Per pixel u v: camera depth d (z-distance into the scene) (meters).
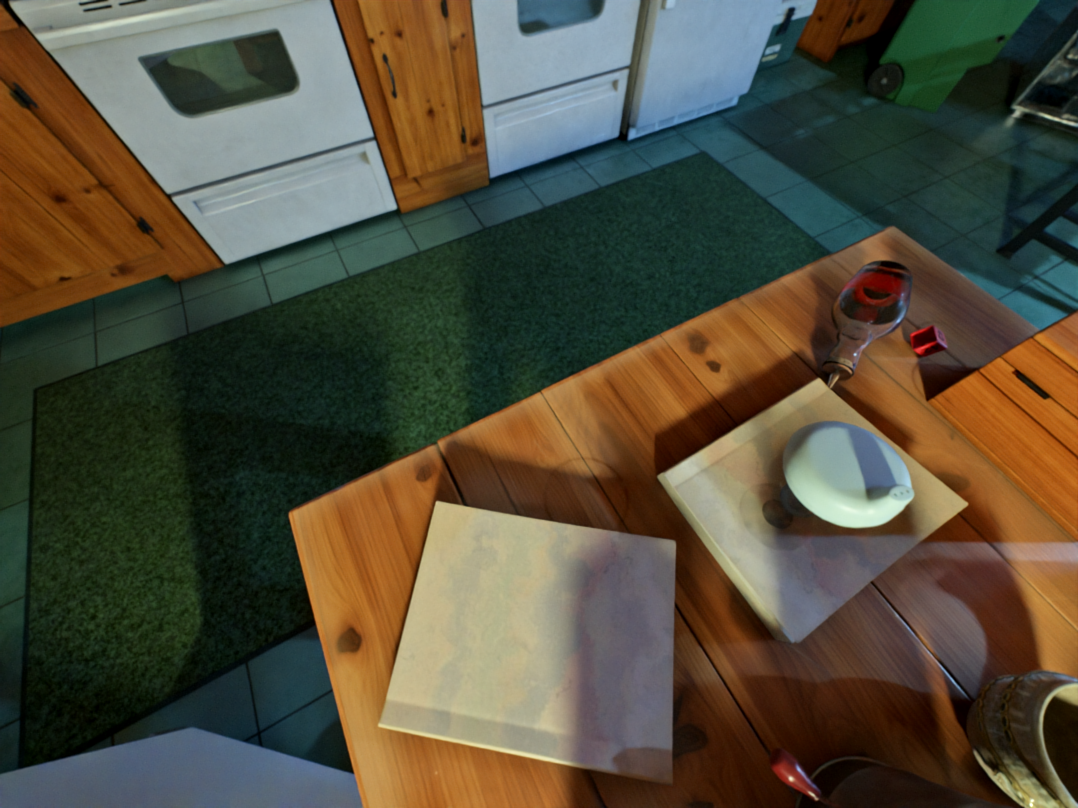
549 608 0.358
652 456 0.451
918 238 1.935
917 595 0.387
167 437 1.433
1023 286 1.793
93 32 1.128
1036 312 1.723
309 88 1.480
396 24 1.441
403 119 1.677
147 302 1.731
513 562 0.373
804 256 1.867
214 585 1.210
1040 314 1.718
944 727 0.339
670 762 0.310
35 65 1.176
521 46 1.705
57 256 1.508
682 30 1.900
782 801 0.318
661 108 2.169
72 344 1.627
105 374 1.555
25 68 1.172
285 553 1.253
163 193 1.535
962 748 0.333
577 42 1.798
